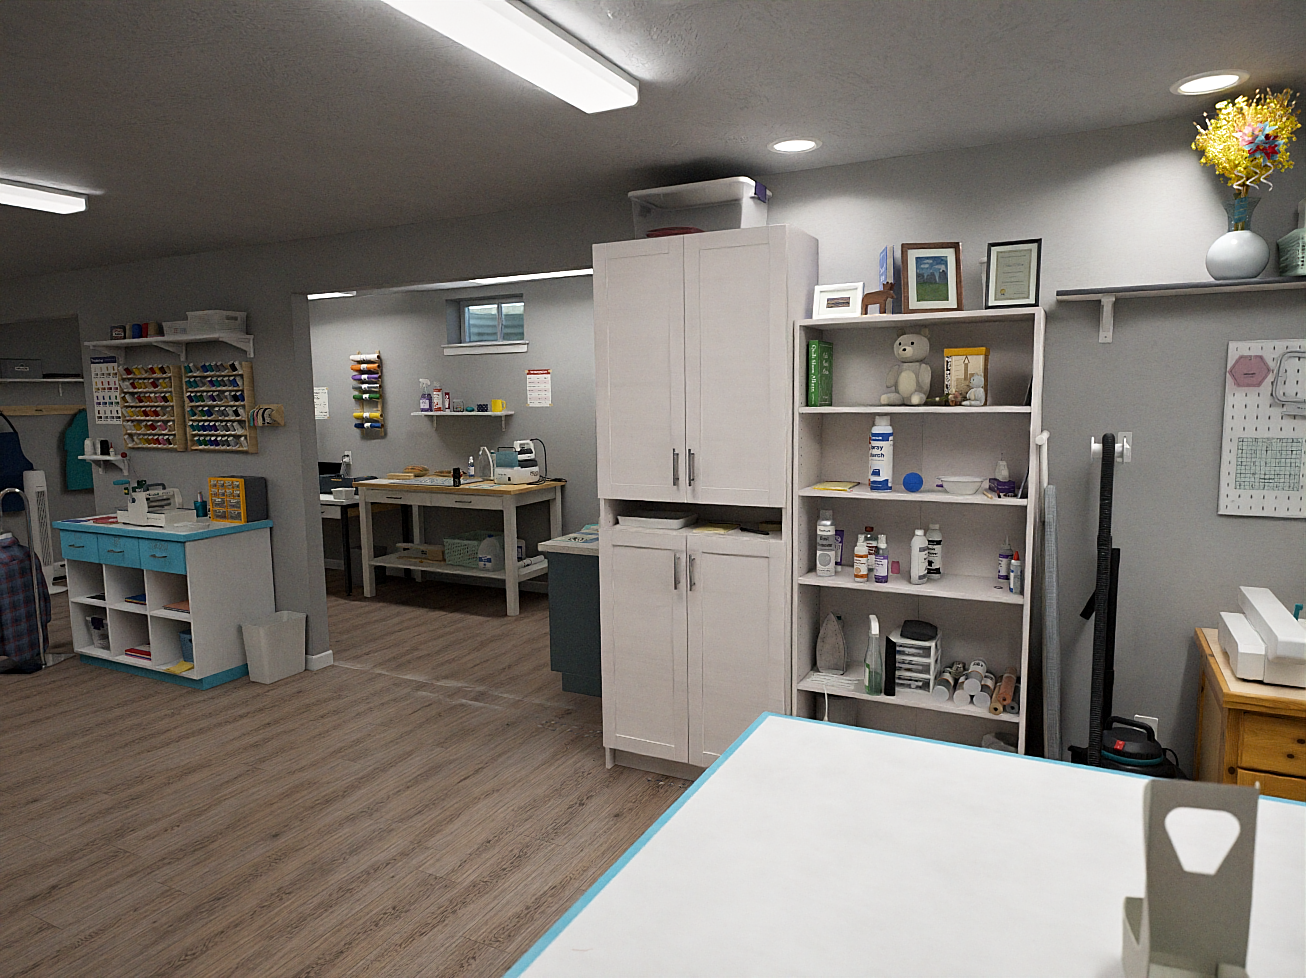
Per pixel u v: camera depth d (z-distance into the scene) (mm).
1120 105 2560
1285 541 2686
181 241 4547
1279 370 2613
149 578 4630
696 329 3100
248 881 2741
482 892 2661
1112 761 2622
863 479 3263
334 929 2488
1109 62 2217
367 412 7301
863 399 3229
